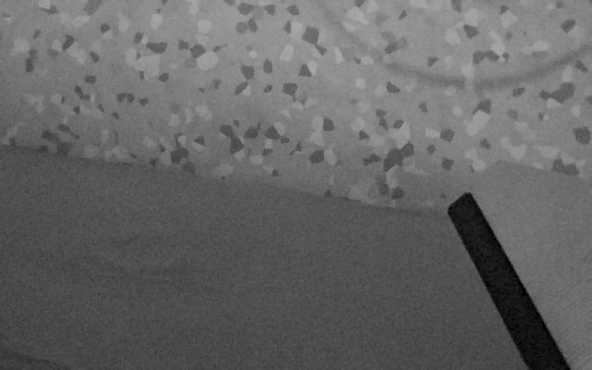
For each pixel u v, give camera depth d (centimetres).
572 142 17.5
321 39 18.3
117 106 19.6
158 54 19.2
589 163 17.5
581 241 5.1
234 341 11.3
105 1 19.2
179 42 19.0
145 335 11.1
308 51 18.4
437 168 18.2
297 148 18.9
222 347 11.1
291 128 18.8
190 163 19.5
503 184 6.3
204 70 19.0
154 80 19.3
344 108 18.4
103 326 11.2
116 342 10.8
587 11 16.9
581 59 17.1
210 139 19.3
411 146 18.3
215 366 10.5
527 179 6.1
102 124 19.8
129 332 11.1
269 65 18.6
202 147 19.4
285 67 18.6
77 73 19.7
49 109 20.1
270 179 19.1
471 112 17.8
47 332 10.8
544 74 17.4
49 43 19.7
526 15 17.2
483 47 17.5
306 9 18.2
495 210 6.1
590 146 17.4
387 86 18.1
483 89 17.7
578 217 5.3
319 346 11.5
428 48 17.8
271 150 19.0
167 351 10.8
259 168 19.1
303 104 18.6
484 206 6.3
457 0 17.5
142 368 10.2
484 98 17.7
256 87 18.8
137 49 19.3
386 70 18.1
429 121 18.1
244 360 10.8
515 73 17.5
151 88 19.4
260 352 11.1
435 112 18.0
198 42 18.9
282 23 18.4
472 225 6.3
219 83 19.0
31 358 6.9
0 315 11.1
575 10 17.0
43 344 10.5
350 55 18.2
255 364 10.7
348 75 18.3
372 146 18.5
